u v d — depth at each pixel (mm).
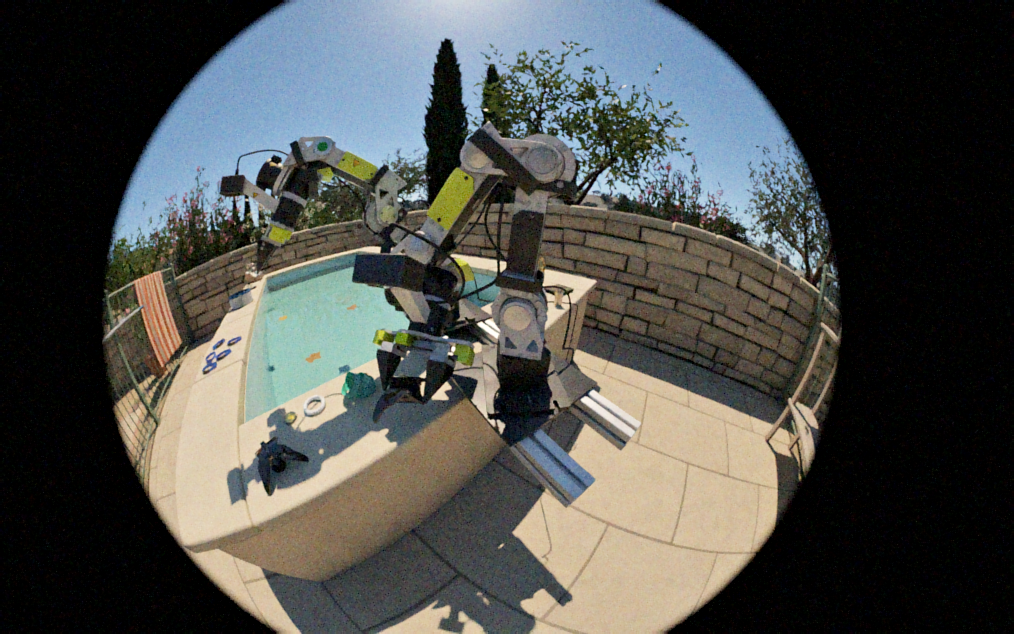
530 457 244
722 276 797
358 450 279
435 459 443
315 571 204
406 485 390
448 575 343
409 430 324
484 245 2128
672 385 964
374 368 469
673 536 271
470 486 646
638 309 1335
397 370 465
